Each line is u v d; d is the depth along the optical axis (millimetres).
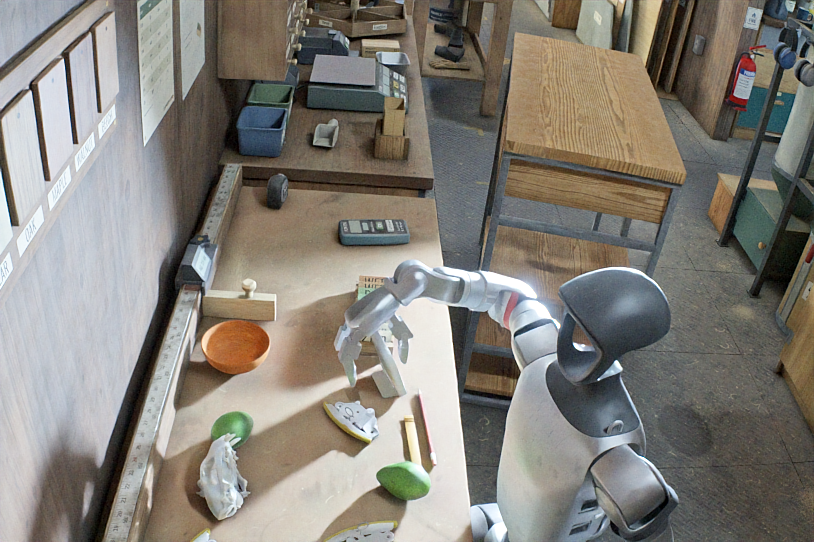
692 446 2427
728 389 2681
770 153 4654
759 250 3204
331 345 1391
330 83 2201
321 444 1191
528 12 6770
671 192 1967
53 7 735
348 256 1631
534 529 1026
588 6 5925
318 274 1568
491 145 4215
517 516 1066
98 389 1018
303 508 1083
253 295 1407
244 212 1742
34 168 698
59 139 758
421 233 1733
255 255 1604
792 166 3002
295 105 2223
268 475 1128
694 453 2400
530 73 2409
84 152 864
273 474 1131
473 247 3329
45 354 811
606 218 3659
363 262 1618
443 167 3934
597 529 1035
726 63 4466
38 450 789
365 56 2592
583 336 2473
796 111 2927
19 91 656
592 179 2012
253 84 2119
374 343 1286
